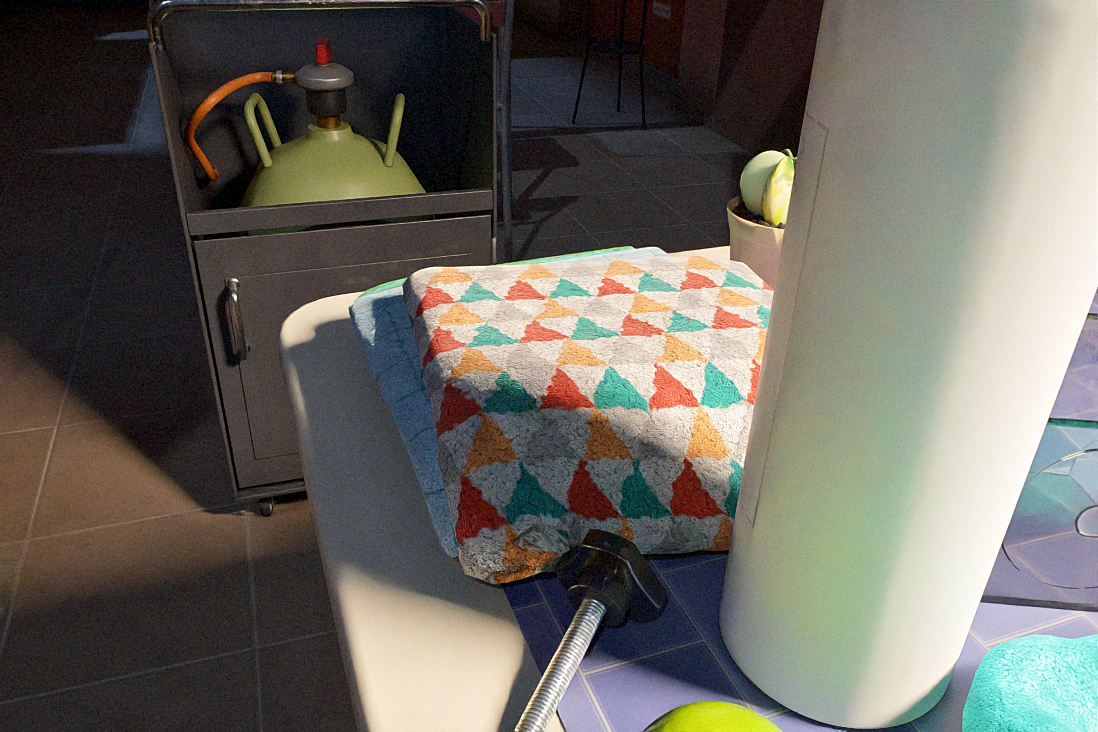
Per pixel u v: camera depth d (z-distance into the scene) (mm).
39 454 1584
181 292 2168
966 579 231
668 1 4128
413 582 305
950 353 194
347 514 335
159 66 1062
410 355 364
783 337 224
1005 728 227
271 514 1461
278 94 1414
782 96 3099
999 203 176
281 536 1416
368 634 285
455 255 1270
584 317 356
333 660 1204
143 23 5299
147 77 4106
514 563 282
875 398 205
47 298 2118
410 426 326
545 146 3336
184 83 1363
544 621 291
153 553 1373
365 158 1275
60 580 1318
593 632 272
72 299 2117
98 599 1287
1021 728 225
